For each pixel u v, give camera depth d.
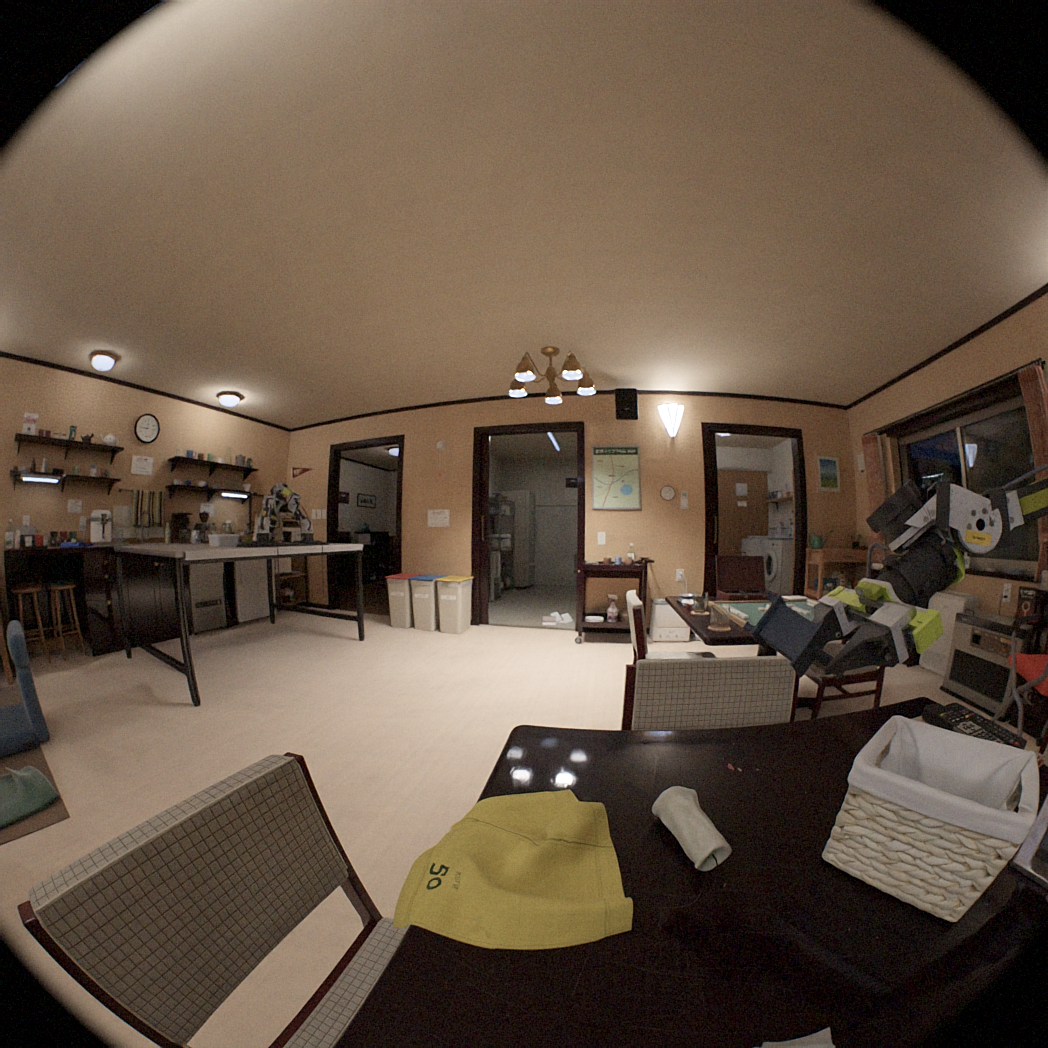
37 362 0.925
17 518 1.011
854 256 0.959
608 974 0.157
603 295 1.860
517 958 0.182
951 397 1.255
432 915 0.226
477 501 3.729
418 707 1.850
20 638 0.523
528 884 0.274
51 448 1.287
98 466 1.806
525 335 2.405
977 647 0.953
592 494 3.459
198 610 2.590
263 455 3.907
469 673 2.409
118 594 1.670
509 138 0.787
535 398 3.581
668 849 0.312
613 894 0.254
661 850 0.313
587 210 1.176
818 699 1.342
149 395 2.231
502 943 0.197
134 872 0.111
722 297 1.683
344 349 2.428
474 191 1.071
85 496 1.700
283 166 0.717
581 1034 0.096
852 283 1.157
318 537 4.222
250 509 3.733
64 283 0.578
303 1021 0.135
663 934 0.193
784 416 3.008
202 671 1.845
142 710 1.162
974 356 0.957
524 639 3.279
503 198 1.121
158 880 0.129
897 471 2.180
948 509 0.194
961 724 0.274
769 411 3.046
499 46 0.371
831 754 0.414
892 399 2.040
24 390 0.881
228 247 1.060
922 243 0.609
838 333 1.672
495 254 1.518
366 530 6.755
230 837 0.237
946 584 0.207
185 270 1.078
